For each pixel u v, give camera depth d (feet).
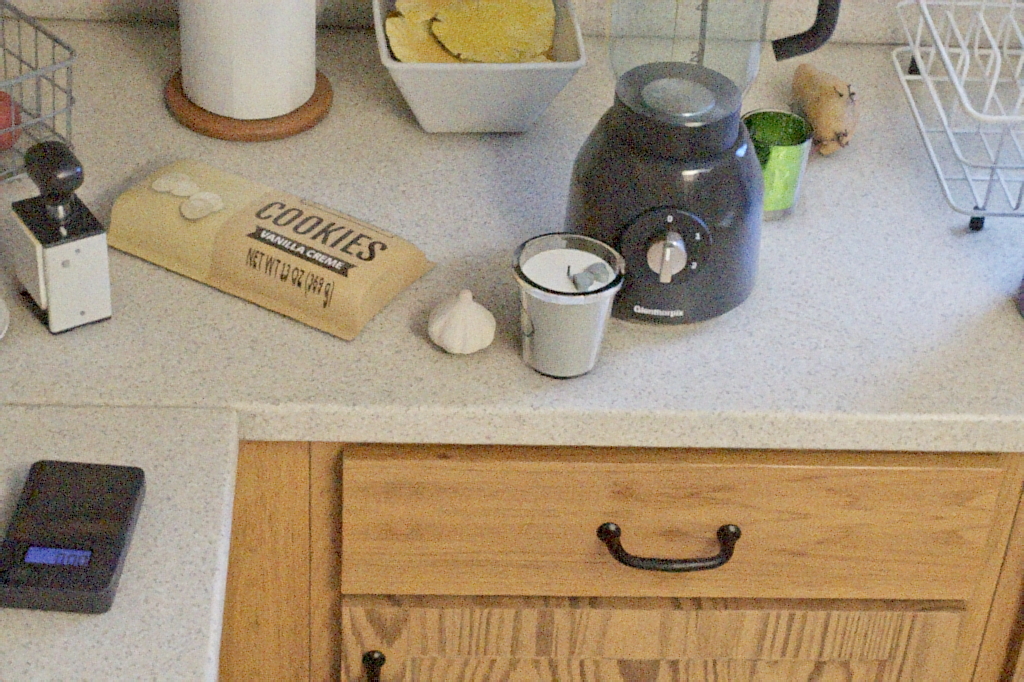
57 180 5.275
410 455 5.532
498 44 6.434
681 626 5.927
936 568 5.843
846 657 6.036
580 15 6.966
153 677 4.537
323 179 6.197
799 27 7.036
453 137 6.436
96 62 6.673
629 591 5.835
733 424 5.434
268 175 6.196
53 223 5.404
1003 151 6.573
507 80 6.223
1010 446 5.528
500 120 6.410
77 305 5.483
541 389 5.444
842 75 6.907
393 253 5.678
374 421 5.367
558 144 6.441
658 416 5.407
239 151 6.294
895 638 6.000
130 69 6.650
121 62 6.682
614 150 5.512
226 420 5.261
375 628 5.870
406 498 5.590
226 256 5.697
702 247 5.507
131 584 4.765
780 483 5.626
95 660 4.567
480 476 5.558
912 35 7.076
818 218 6.192
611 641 5.949
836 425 5.454
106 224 5.935
